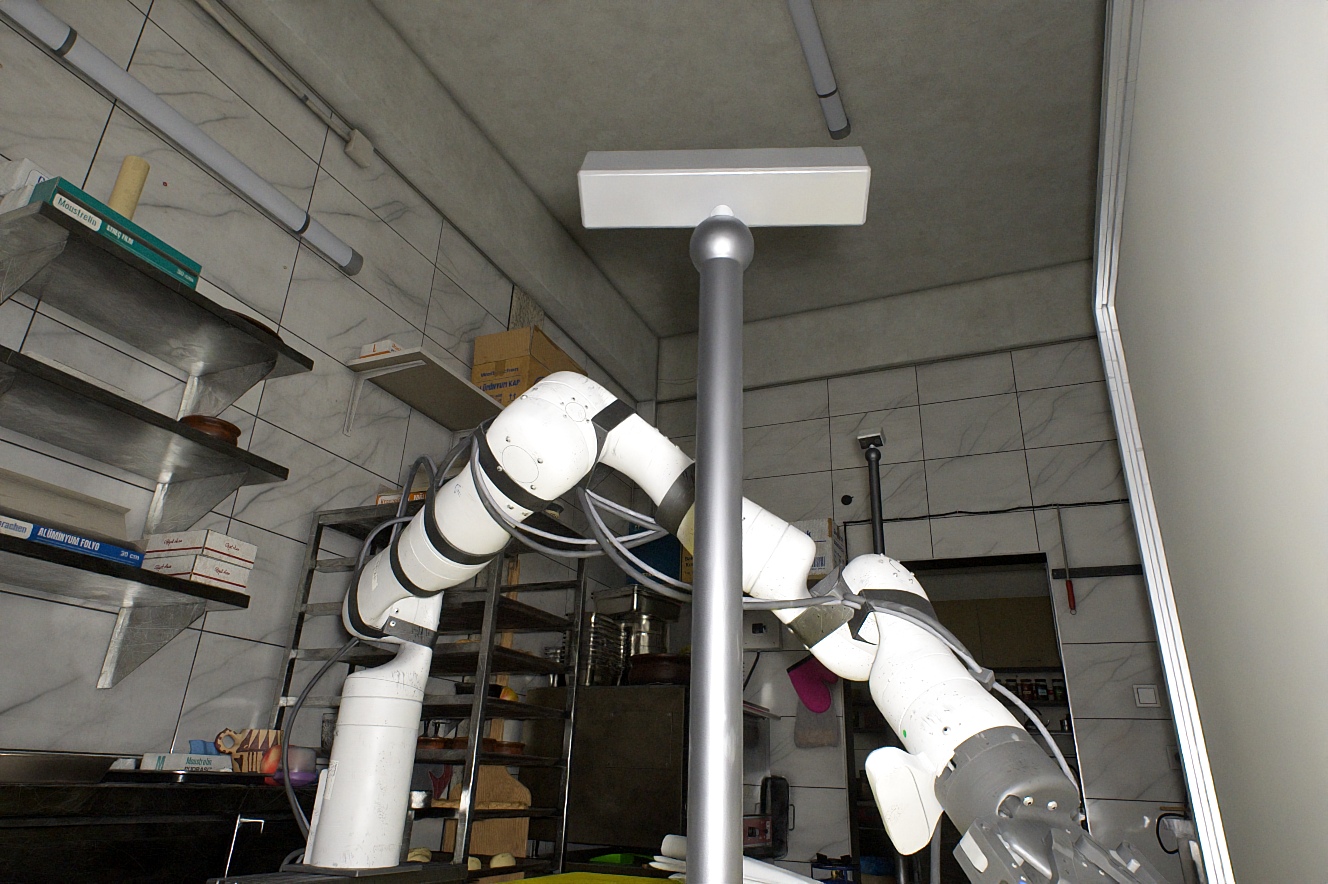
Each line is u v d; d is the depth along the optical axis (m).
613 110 3.308
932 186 3.653
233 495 2.274
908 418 4.214
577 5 2.874
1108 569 3.590
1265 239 0.588
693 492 0.711
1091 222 3.845
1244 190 0.620
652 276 4.365
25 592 1.782
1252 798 0.889
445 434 3.157
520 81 3.191
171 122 2.196
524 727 3.340
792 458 4.384
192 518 1.996
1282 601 0.671
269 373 2.174
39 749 1.772
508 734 3.292
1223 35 0.622
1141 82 0.935
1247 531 0.746
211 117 2.366
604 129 3.405
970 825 0.511
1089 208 3.755
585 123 3.378
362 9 2.843
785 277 4.331
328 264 2.709
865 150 3.464
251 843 1.533
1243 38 0.579
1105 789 3.317
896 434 4.208
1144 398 1.215
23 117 1.903
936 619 0.660
